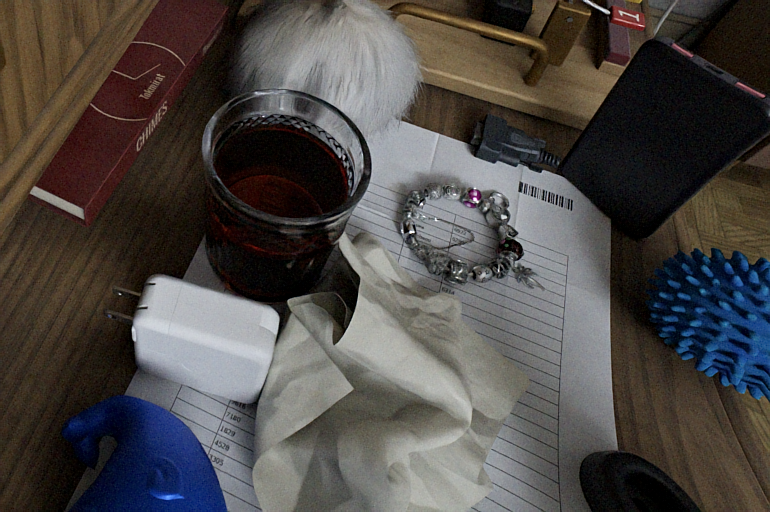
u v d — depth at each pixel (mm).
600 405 355
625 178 415
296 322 341
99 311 386
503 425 346
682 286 356
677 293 351
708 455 346
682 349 357
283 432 311
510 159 456
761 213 1254
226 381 333
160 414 309
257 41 436
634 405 357
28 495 319
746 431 356
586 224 434
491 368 361
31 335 375
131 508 253
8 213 241
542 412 351
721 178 1305
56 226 424
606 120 414
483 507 321
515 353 373
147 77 427
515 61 512
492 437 327
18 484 322
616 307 394
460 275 396
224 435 340
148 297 323
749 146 352
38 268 403
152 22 465
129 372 362
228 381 332
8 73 213
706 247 1196
